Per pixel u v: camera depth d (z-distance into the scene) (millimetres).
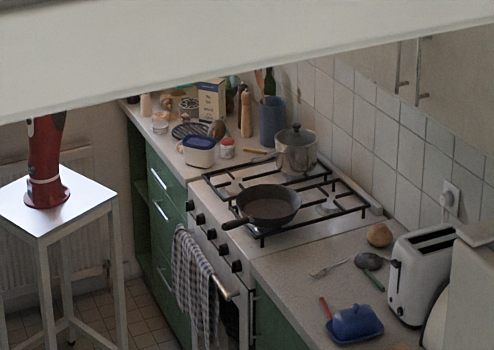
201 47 478
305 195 3069
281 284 2573
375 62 2265
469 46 1848
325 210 2939
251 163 3248
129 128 4169
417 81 2014
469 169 2382
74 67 458
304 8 491
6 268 4136
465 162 2396
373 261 2616
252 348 2879
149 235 4413
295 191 2905
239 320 2889
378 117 2845
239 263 2798
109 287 4398
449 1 523
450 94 1951
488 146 1838
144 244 4422
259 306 2745
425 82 2046
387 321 2355
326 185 3121
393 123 2756
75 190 3480
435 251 2259
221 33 479
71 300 3967
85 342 4064
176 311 3753
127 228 4396
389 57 2191
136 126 3845
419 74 2007
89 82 464
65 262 3882
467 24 548
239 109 3593
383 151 2848
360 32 509
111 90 470
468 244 1556
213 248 3044
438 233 2357
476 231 1560
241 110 3587
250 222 2821
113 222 3443
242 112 3515
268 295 2653
